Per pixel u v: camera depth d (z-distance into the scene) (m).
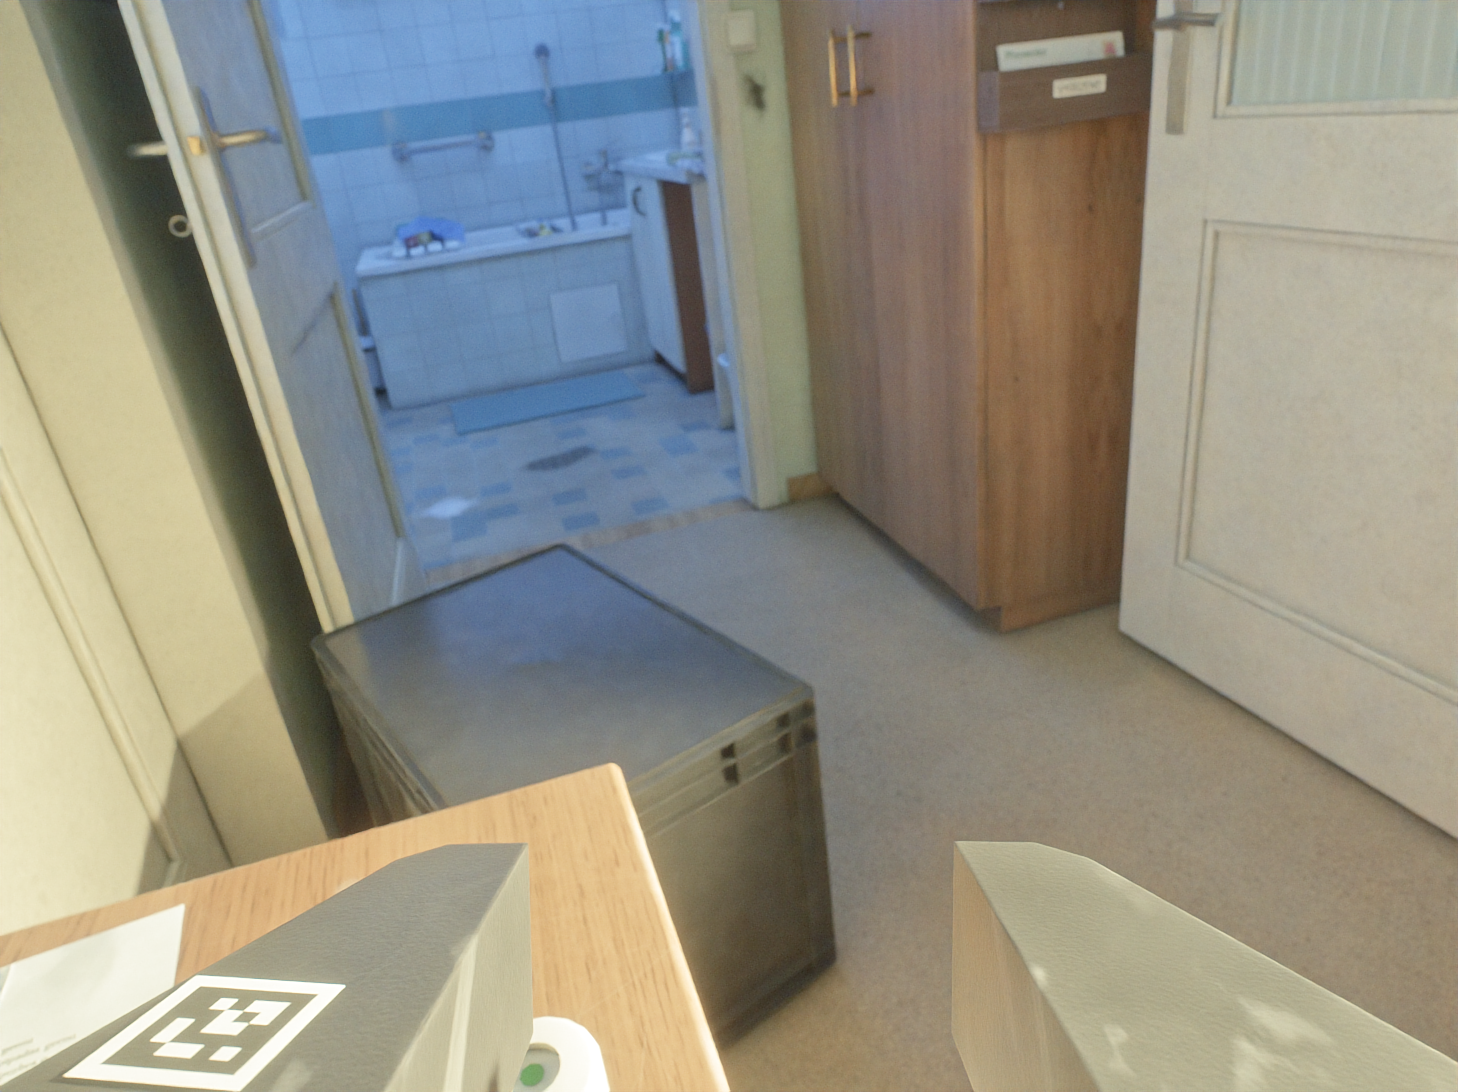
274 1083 0.073
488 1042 0.101
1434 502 1.233
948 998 1.178
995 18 1.441
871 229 1.935
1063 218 1.607
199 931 0.318
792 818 1.120
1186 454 1.592
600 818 0.348
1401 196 1.159
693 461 3.007
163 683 1.285
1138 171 1.616
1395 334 1.225
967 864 0.113
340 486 1.608
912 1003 1.178
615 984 0.281
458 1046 0.090
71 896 0.986
